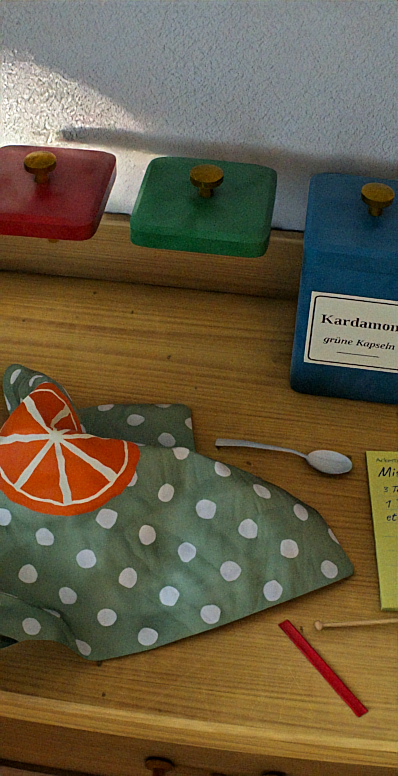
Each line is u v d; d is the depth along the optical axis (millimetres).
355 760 682
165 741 696
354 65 804
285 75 820
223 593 728
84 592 728
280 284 955
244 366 907
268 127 858
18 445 714
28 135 894
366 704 686
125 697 687
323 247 773
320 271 787
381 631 727
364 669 705
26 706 688
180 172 833
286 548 746
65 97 862
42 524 724
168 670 703
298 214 918
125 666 704
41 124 884
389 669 705
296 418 867
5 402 872
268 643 719
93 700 685
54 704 684
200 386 890
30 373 802
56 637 683
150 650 713
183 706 684
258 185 822
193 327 940
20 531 729
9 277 984
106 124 877
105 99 859
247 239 777
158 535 743
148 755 782
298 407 875
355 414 871
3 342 922
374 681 699
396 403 876
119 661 707
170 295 970
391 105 825
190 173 798
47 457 706
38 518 723
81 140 892
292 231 932
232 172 834
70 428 739
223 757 766
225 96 842
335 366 855
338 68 808
